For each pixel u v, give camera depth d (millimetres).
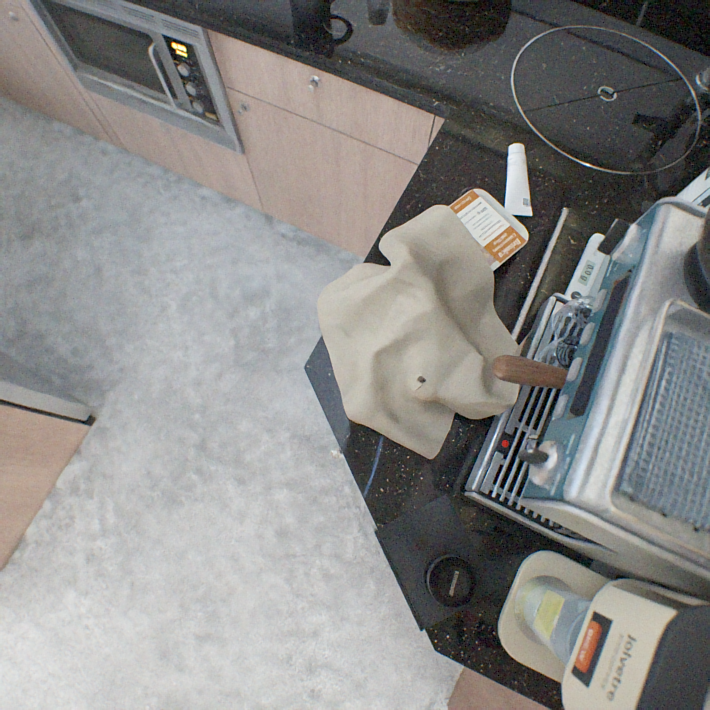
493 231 770
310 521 1501
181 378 1642
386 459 698
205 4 999
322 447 1577
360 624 1408
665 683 311
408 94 930
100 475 1535
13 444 1248
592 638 400
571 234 823
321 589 1438
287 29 974
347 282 791
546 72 946
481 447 705
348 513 1512
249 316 1718
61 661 1352
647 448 357
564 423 440
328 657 1377
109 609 1405
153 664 1357
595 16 1006
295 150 1326
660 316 385
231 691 1341
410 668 1370
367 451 701
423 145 1064
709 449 363
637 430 372
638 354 402
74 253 1794
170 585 1431
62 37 1342
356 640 1393
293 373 1655
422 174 858
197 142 1552
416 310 675
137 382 1637
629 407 385
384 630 1403
